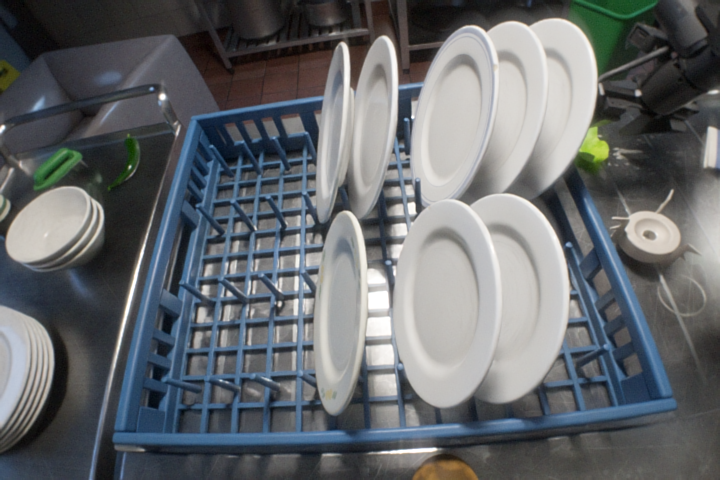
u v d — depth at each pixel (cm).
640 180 53.0
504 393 31.5
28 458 45.3
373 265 51.4
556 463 35.0
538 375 27.8
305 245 53.9
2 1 195.6
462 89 44.8
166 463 40.0
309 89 216.2
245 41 227.4
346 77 37.6
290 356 46.8
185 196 58.8
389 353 45.3
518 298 32.6
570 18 157.4
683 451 33.2
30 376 46.5
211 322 49.5
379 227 53.8
